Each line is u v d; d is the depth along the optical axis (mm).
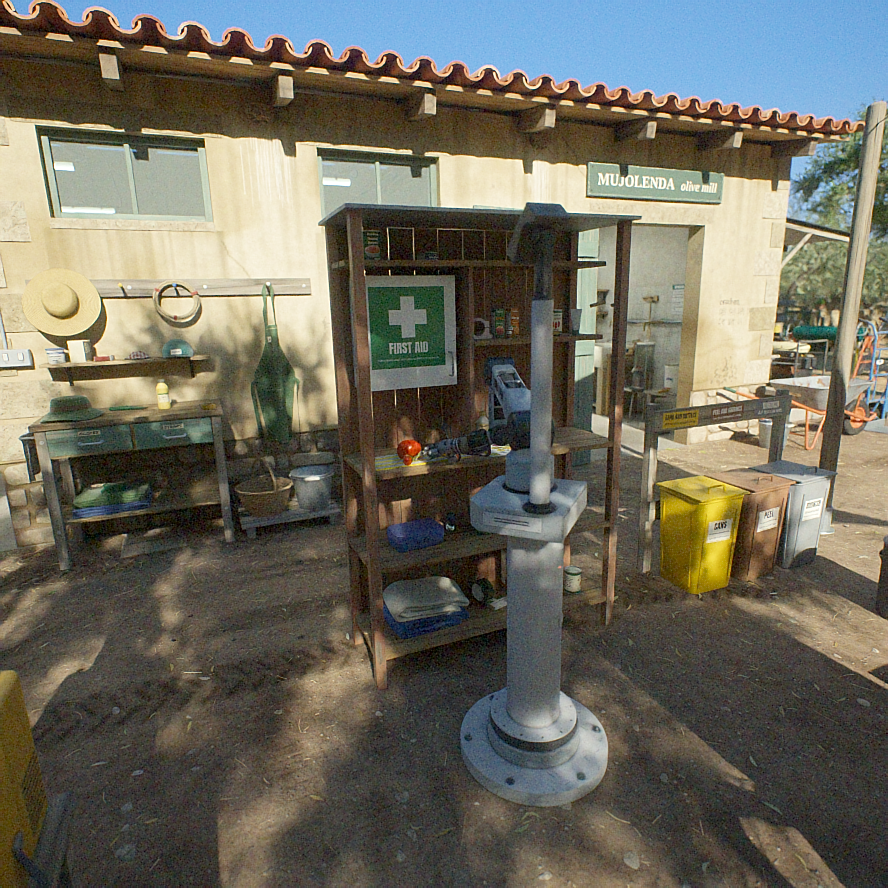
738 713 2033
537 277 1369
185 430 3370
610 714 2046
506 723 1812
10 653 2513
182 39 3020
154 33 3156
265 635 2601
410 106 3909
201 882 1481
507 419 1689
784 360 6877
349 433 2299
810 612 2669
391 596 2393
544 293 1368
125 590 3058
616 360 2331
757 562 2975
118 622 2742
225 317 3841
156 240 3595
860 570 3065
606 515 2506
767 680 2202
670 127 4792
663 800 1688
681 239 6603
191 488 3895
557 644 1752
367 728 2007
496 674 2283
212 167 3632
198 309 3768
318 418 4229
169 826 1647
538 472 1469
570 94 4021
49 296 3294
